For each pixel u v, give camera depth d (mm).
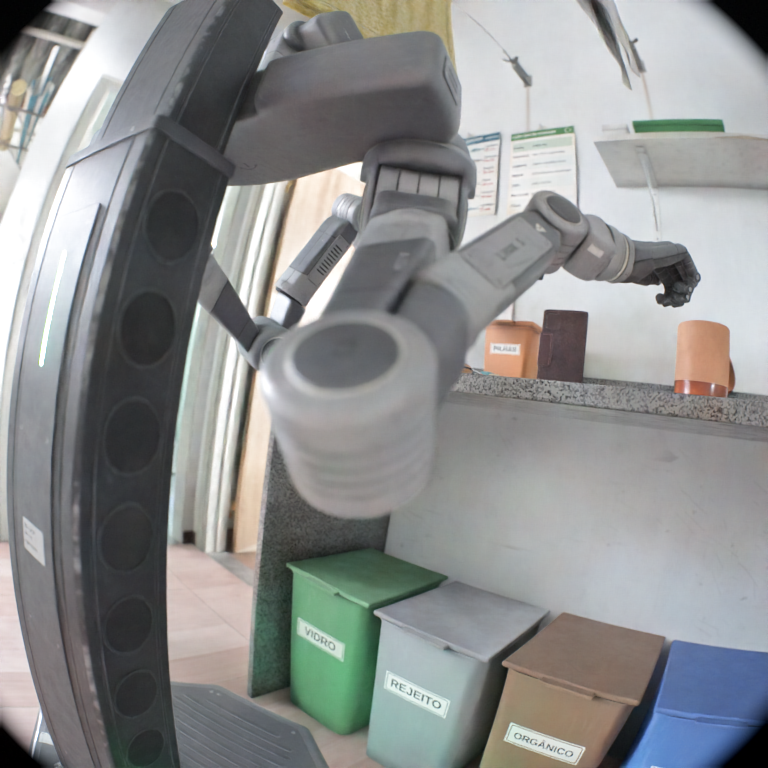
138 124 296
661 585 826
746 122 738
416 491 260
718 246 824
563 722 568
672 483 858
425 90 334
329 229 806
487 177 1265
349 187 2444
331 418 204
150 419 347
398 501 253
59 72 1740
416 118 380
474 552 1155
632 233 976
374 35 661
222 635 1293
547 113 1151
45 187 1366
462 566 1170
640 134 765
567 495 1020
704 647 636
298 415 208
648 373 929
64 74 1796
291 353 235
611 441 969
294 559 1076
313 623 962
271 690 1032
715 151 690
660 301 489
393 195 406
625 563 896
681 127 718
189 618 1345
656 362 918
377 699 814
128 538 328
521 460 1112
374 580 1005
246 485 2131
